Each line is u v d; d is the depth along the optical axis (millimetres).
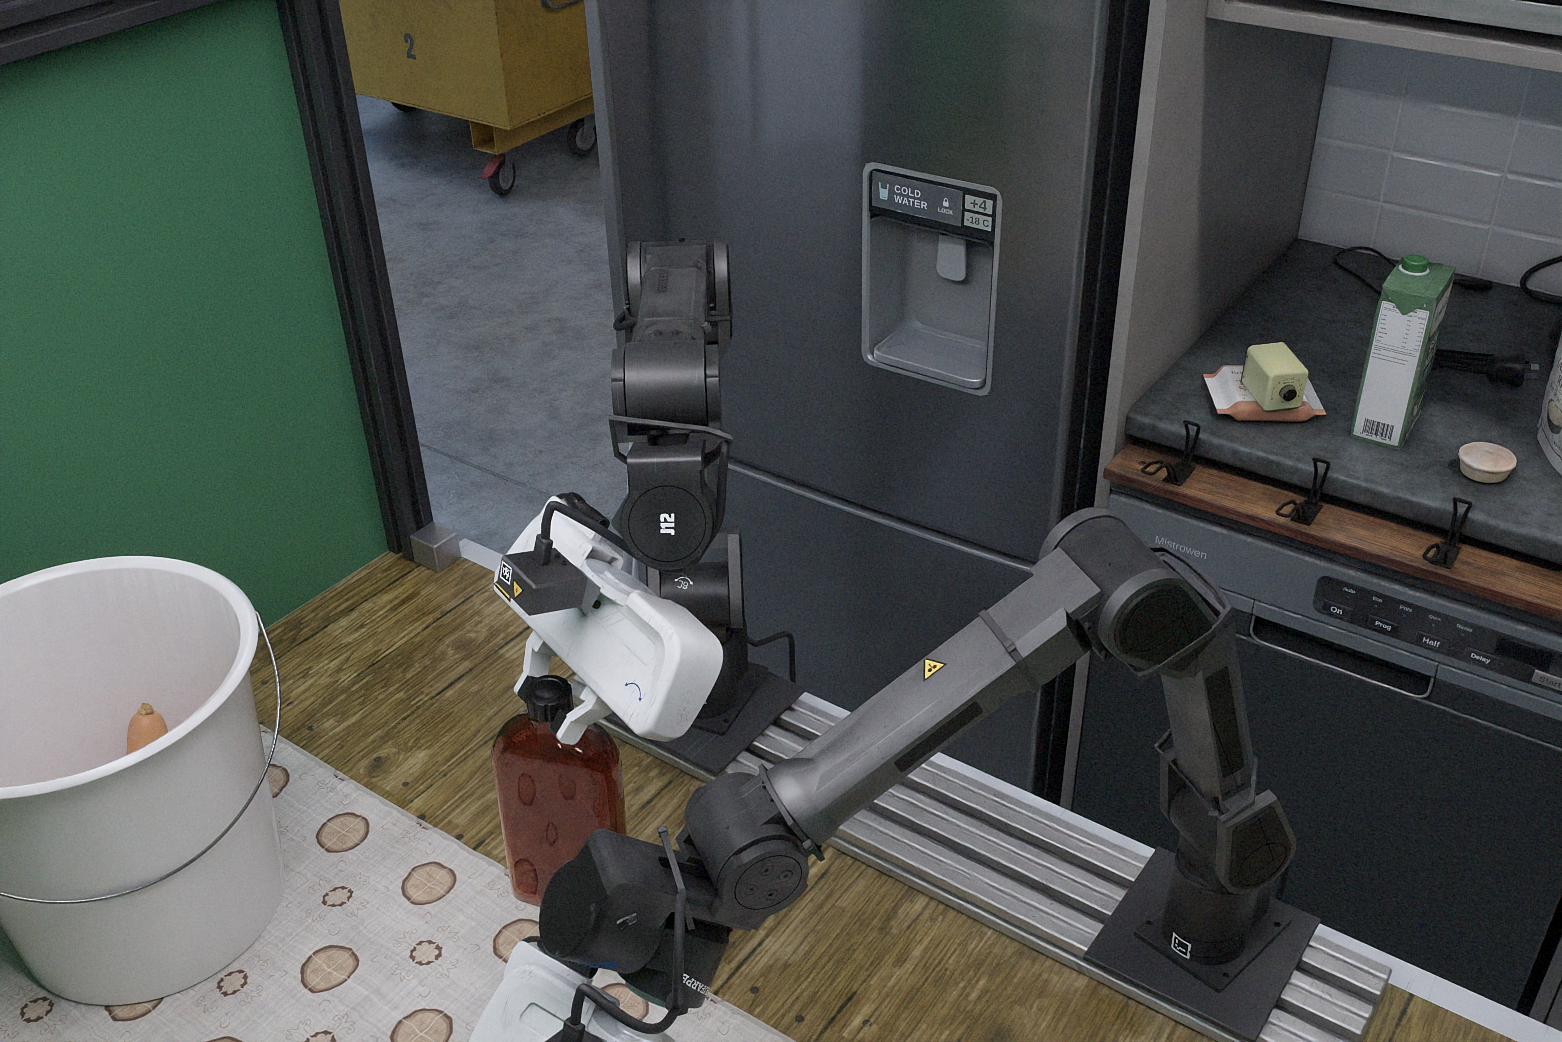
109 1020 1164
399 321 4046
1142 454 1774
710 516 931
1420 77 1979
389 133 5282
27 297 1242
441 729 1438
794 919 1235
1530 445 1696
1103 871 1237
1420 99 1992
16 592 1200
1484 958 1798
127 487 1381
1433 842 1761
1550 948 1999
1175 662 908
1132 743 1964
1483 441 1706
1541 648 1559
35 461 1296
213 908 1164
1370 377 1669
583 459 3434
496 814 1343
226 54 1323
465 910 1246
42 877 1073
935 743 893
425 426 3576
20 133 1193
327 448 1566
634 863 883
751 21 1725
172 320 1364
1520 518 1577
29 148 1203
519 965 956
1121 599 867
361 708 1466
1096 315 1733
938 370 1808
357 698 1479
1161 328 1793
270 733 1437
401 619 1583
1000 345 1747
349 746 1421
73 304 1279
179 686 1280
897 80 1651
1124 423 1787
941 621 2016
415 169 4984
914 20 1603
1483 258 2044
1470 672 1623
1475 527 1593
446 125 5335
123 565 1223
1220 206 1838
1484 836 1716
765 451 2053
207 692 1274
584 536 1047
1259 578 1723
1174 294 1794
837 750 899
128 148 1275
